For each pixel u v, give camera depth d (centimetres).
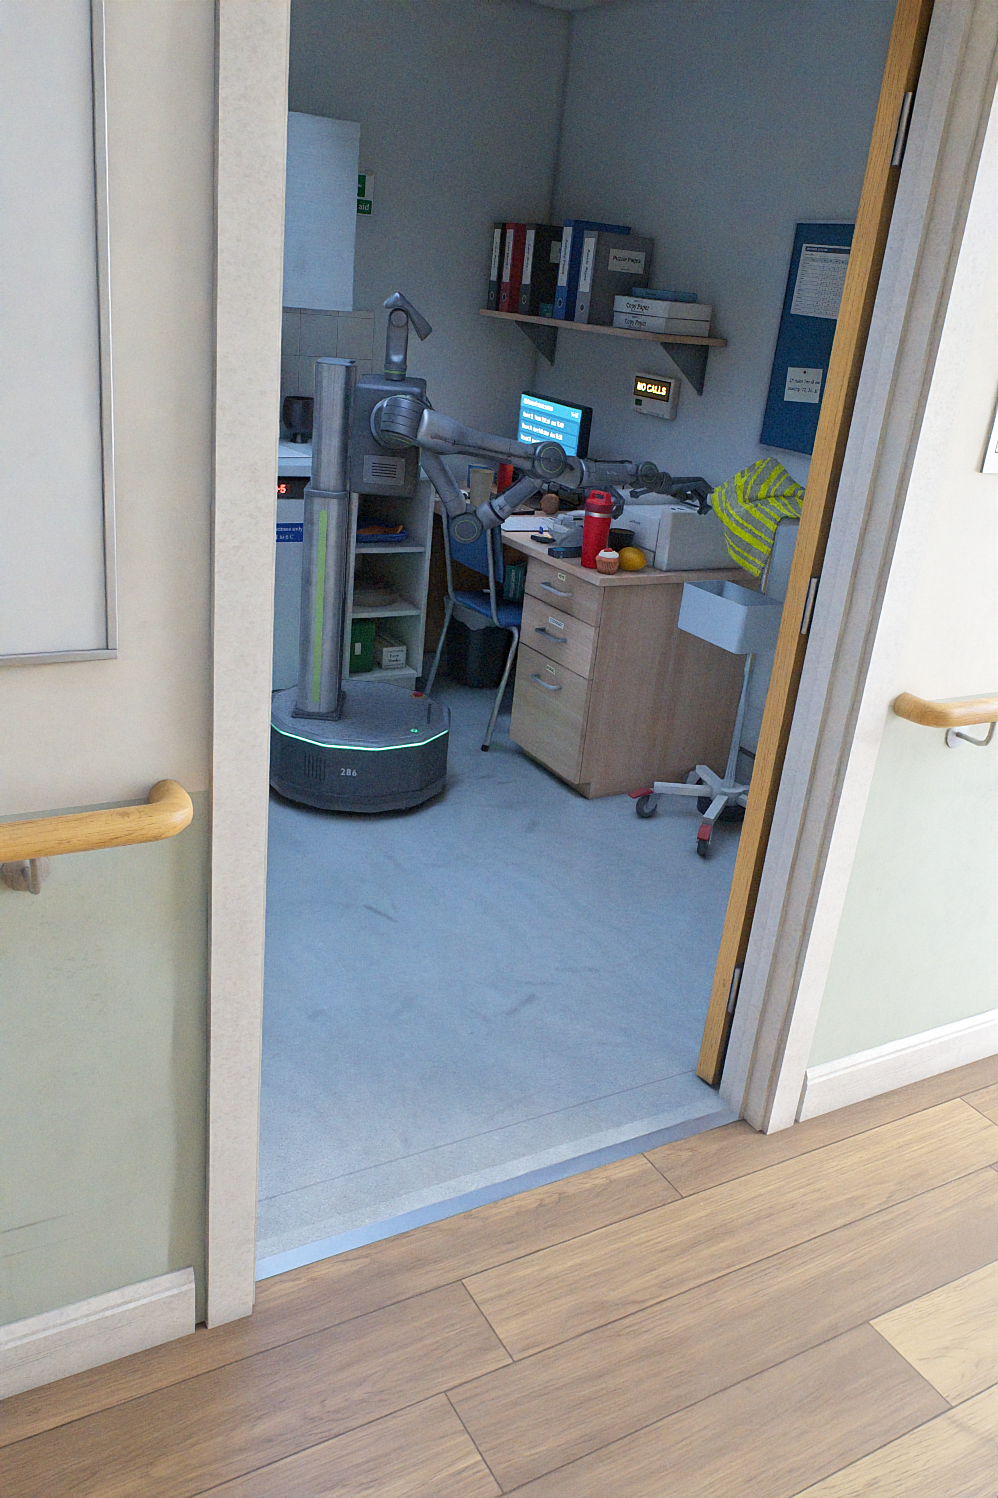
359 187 439.7
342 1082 242.8
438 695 470.4
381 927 301.1
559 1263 203.3
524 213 475.1
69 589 133.9
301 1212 208.6
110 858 149.5
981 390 195.6
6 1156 157.7
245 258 129.8
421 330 328.4
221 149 124.6
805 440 373.0
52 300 122.5
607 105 442.2
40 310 122.3
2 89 113.9
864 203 192.4
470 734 433.7
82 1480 160.0
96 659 137.8
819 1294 202.2
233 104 123.7
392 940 295.8
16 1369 169.3
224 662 145.6
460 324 478.8
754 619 334.9
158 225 126.0
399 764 353.4
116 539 135.6
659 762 398.4
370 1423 171.8
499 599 436.7
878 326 193.4
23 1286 166.6
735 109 385.7
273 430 138.2
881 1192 227.2
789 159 368.1
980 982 262.4
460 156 454.2
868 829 223.1
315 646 353.0
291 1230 204.5
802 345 369.9
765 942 230.9
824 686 210.4
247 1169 176.5
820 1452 174.3
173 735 147.7
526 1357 184.9
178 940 158.7
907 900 237.5
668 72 411.5
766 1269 206.4
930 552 203.8
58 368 125.1
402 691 391.5
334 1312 189.4
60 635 135.3
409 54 431.5
